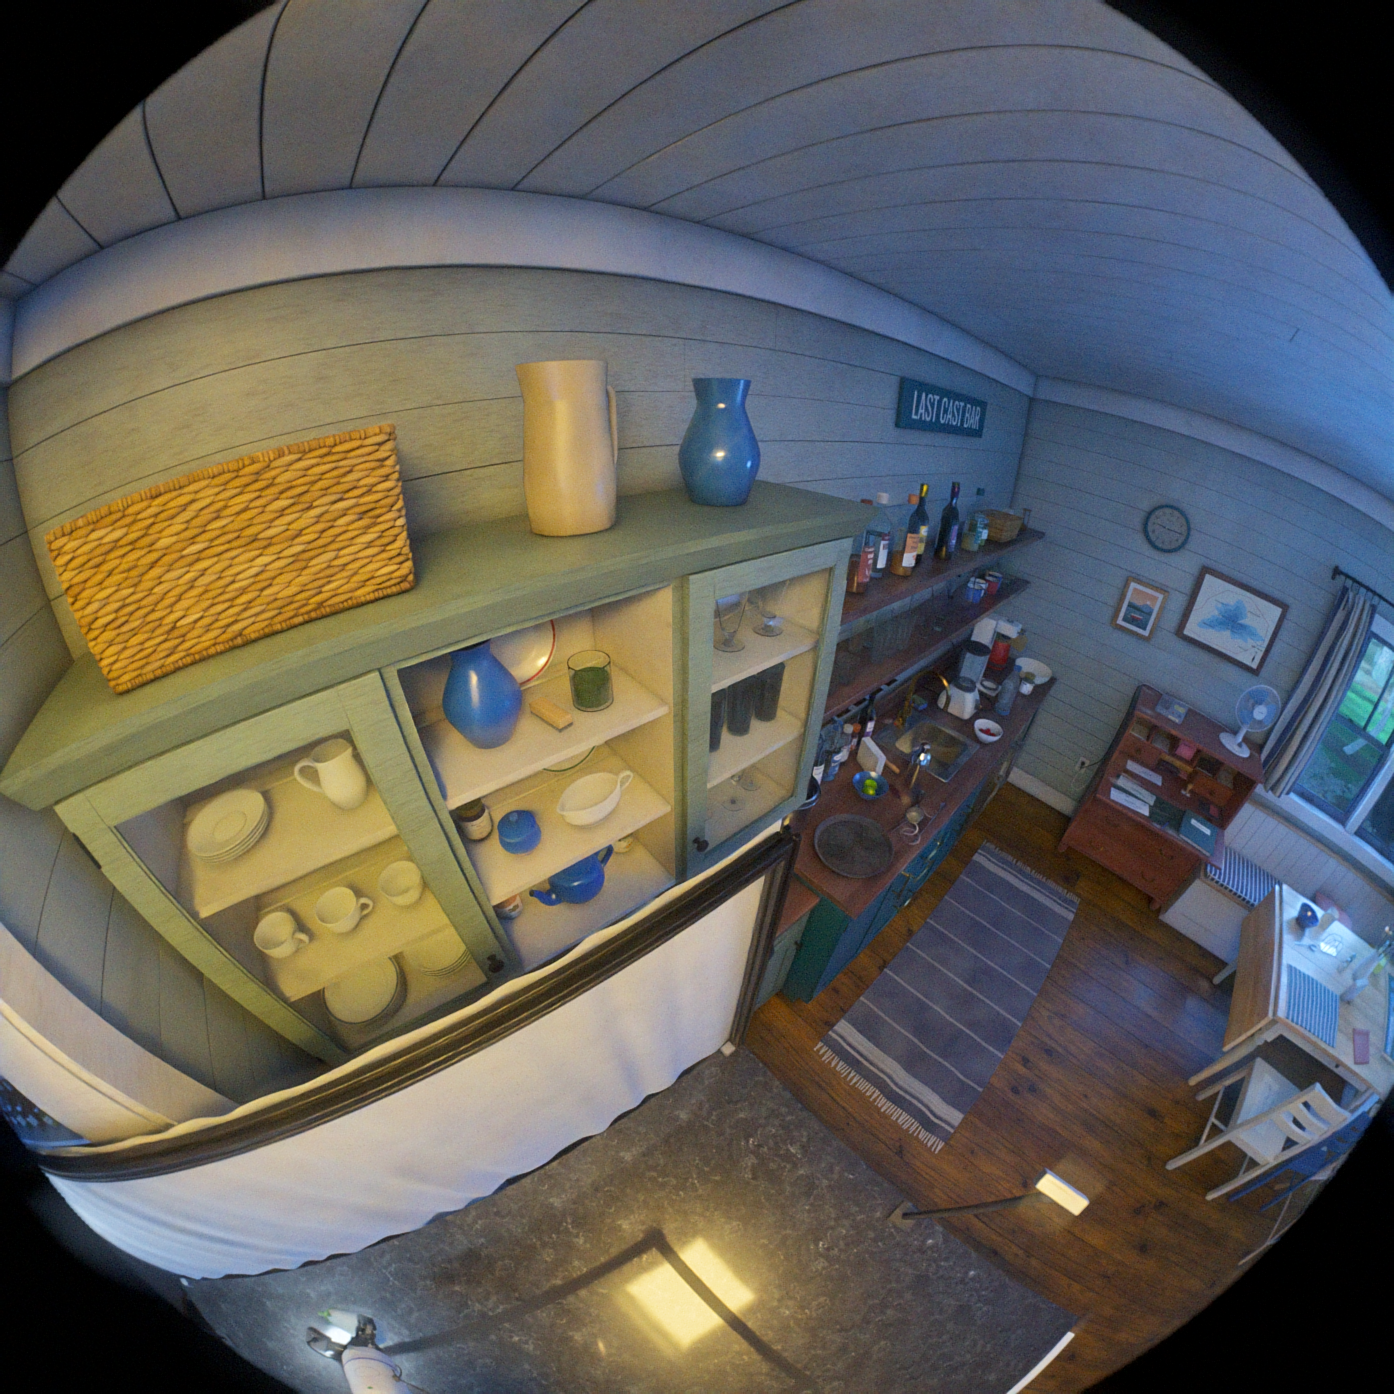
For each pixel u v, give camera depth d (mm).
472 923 795
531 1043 543
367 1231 539
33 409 244
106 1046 221
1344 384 359
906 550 1535
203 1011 470
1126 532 2131
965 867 2640
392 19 114
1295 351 417
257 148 222
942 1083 1616
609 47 232
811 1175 835
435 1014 832
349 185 405
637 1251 684
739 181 573
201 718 385
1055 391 2124
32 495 299
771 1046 1848
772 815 1360
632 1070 849
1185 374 1047
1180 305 567
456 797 706
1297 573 1381
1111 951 2015
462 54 202
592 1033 626
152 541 316
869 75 255
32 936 195
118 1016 280
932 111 295
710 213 721
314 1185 388
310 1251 467
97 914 333
